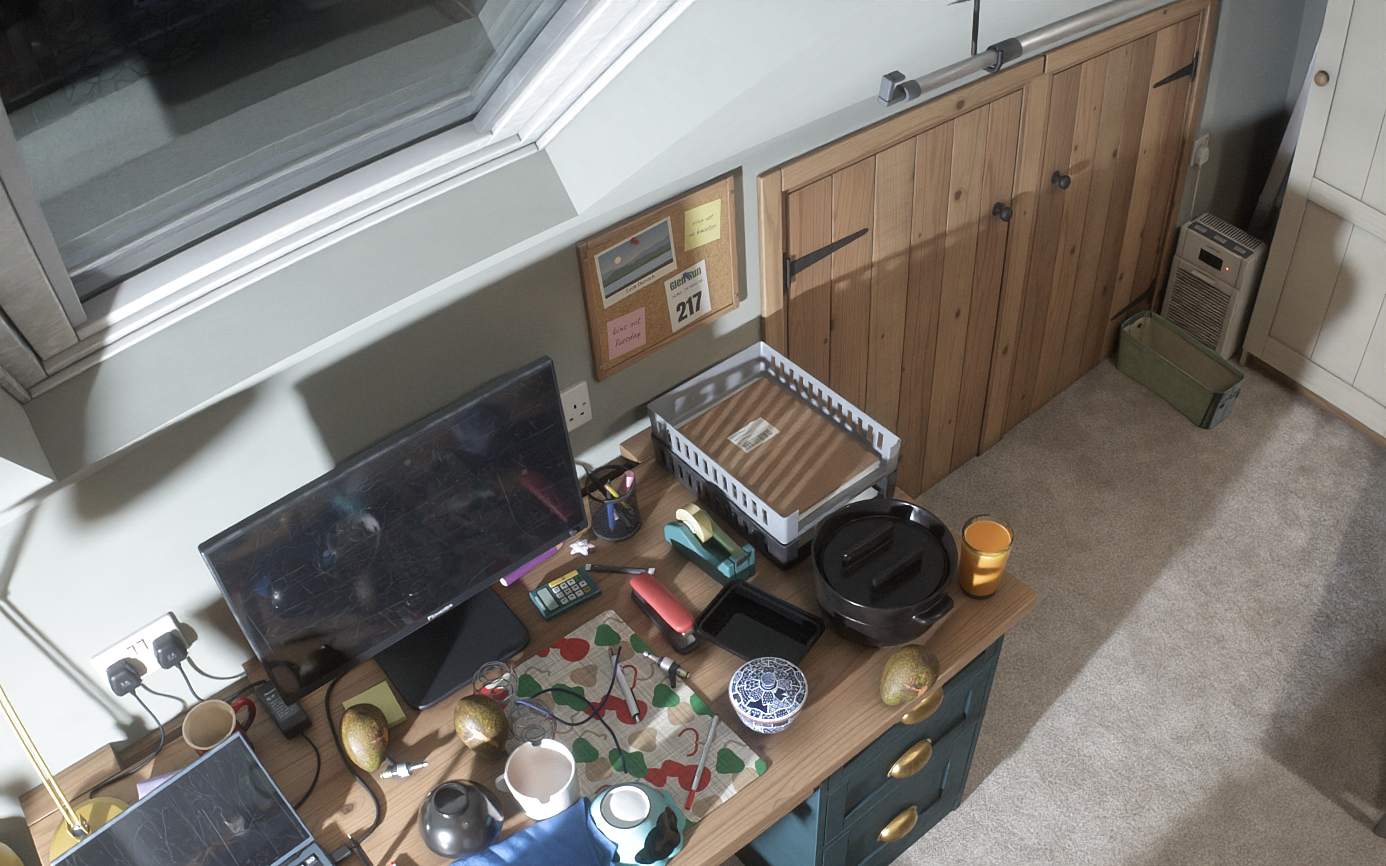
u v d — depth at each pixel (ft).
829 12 3.082
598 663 5.405
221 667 5.399
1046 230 8.476
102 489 4.430
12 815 4.873
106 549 4.588
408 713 5.236
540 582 5.809
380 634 5.094
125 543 4.646
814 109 5.479
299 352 4.448
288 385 4.844
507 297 5.431
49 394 3.927
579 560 5.906
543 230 4.933
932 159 7.042
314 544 4.594
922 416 8.685
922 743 5.960
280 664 4.773
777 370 6.475
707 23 3.565
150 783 4.819
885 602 5.179
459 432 4.831
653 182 5.246
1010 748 7.591
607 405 6.311
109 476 4.425
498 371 5.646
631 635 5.520
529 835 4.687
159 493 4.649
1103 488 9.356
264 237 4.062
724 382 6.447
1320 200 8.736
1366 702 7.508
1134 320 10.348
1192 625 8.224
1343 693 7.597
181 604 5.032
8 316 3.121
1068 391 10.285
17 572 4.307
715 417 6.283
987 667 6.028
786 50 3.321
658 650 5.456
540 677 5.358
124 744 5.191
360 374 5.085
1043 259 8.680
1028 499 9.320
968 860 6.985
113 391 4.050
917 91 3.681
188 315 4.185
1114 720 7.674
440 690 5.280
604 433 6.418
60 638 4.626
